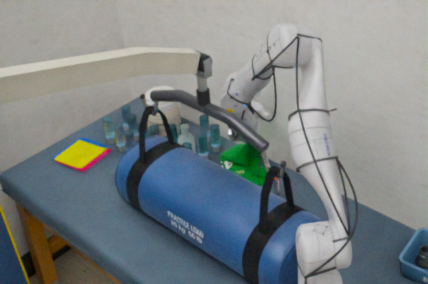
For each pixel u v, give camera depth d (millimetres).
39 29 2078
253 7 1827
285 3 1736
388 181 1746
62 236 1797
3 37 1985
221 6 1919
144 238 1695
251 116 1699
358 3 1570
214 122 2187
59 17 2125
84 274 2332
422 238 1611
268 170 1433
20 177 1953
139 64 1284
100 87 2352
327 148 1255
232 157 1928
